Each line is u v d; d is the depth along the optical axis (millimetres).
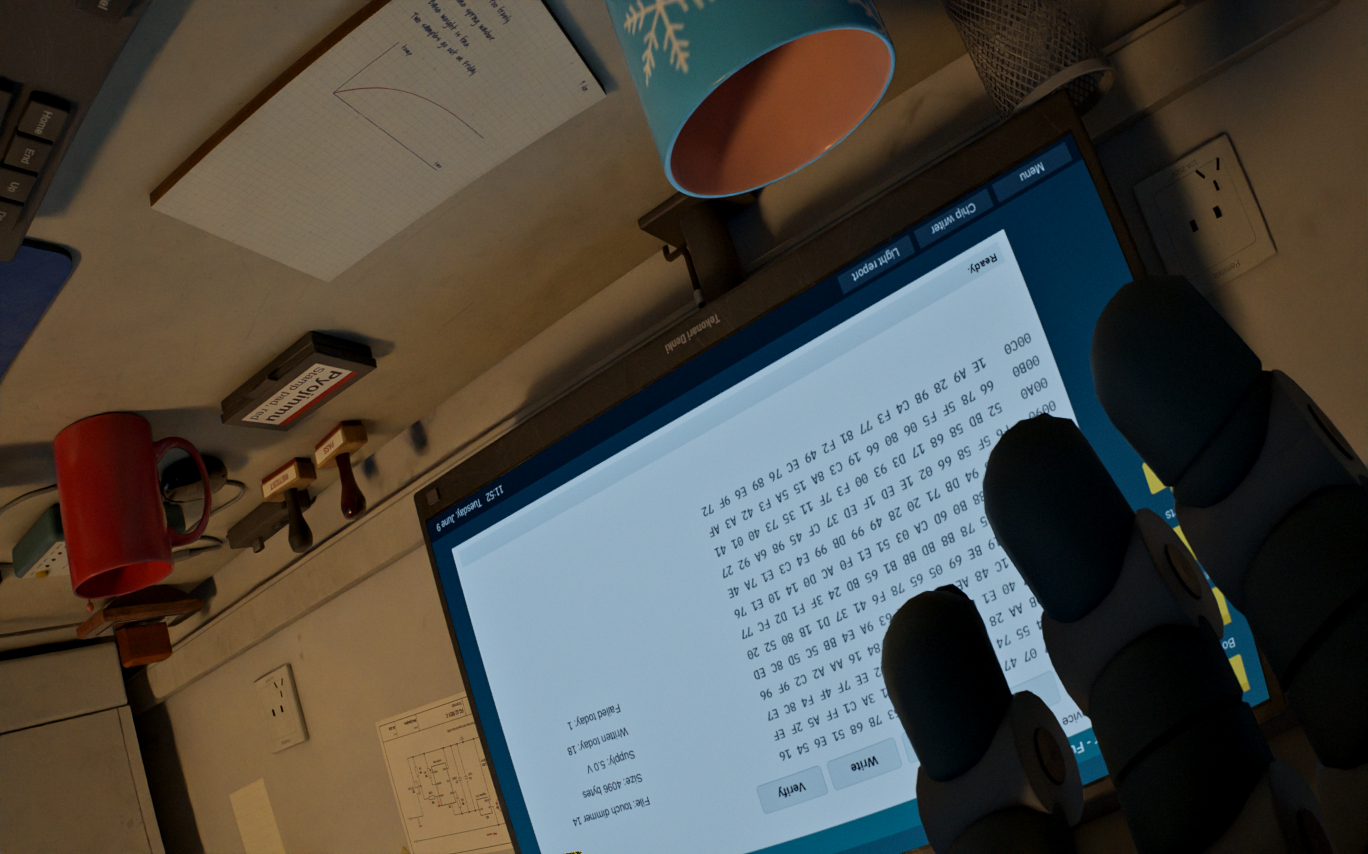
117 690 981
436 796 810
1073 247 410
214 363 512
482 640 581
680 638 510
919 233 449
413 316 595
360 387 666
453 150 422
